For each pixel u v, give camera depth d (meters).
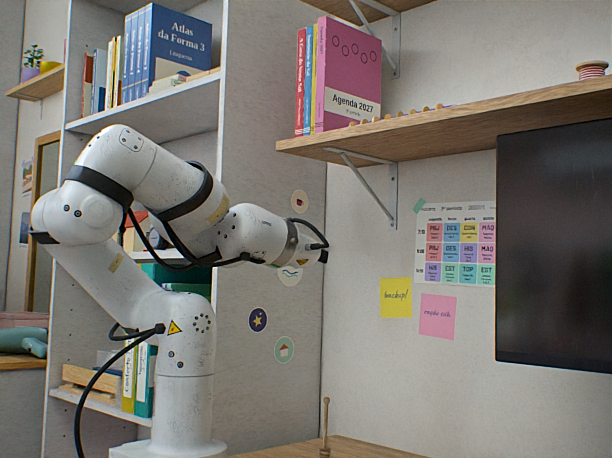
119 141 0.830
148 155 0.850
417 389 1.218
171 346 0.874
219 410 1.204
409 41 1.295
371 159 1.255
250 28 1.290
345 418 1.336
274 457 1.150
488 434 1.110
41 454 1.669
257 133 1.292
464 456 1.139
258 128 1.294
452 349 1.172
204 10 1.771
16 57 2.701
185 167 0.891
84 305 1.749
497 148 0.943
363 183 1.230
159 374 0.882
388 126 1.030
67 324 1.715
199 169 0.921
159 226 0.933
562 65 1.069
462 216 1.178
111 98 1.638
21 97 2.532
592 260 0.836
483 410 1.120
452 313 1.178
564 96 0.832
